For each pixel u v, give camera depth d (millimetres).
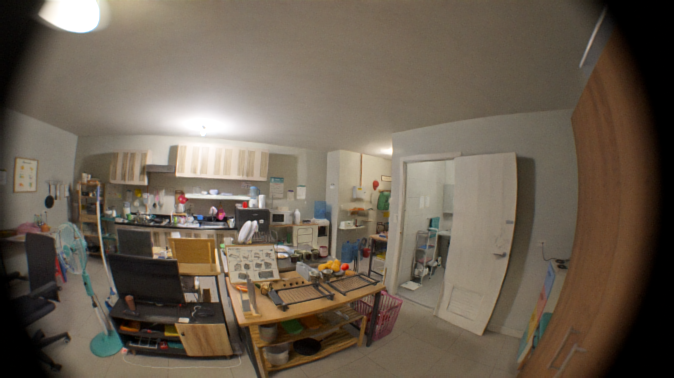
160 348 789
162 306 1027
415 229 3123
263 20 755
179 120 2172
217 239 2920
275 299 1161
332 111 2198
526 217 1211
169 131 2589
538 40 354
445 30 681
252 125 2722
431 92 1455
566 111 688
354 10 694
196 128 2640
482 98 1277
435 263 3349
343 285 1565
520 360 577
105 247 1881
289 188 4272
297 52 1103
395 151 2828
